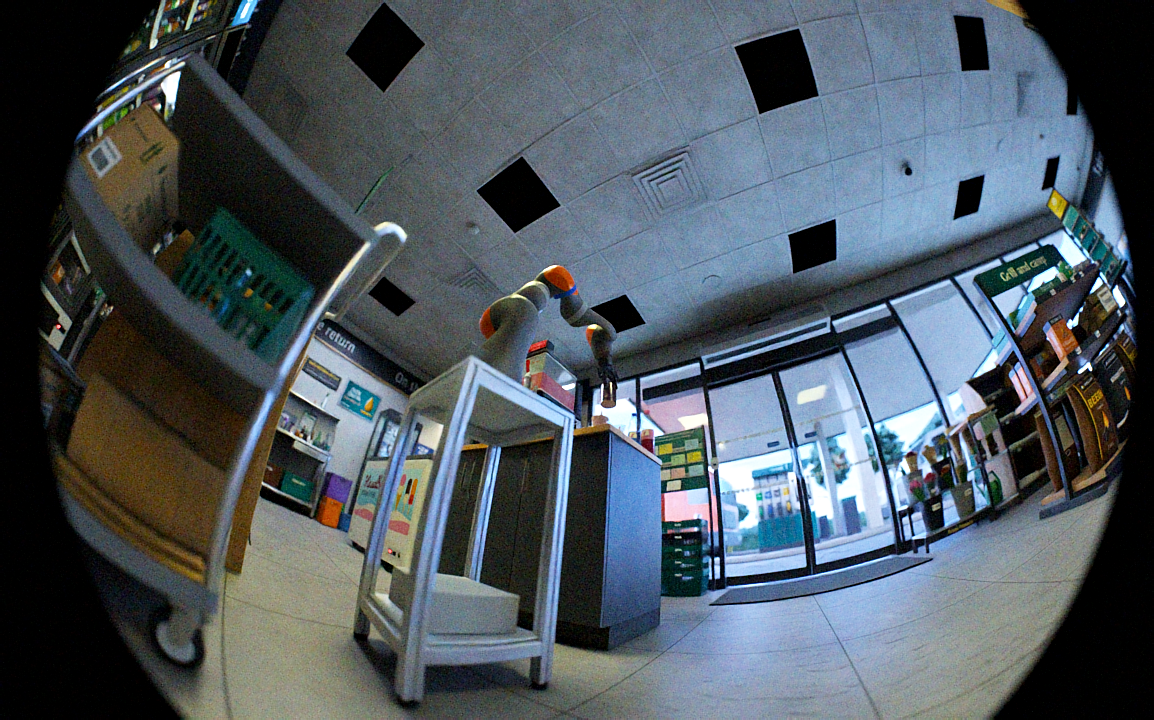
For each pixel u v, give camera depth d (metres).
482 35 1.425
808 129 1.726
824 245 2.553
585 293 3.437
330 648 0.332
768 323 3.054
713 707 0.335
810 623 0.724
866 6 0.738
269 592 0.408
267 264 0.377
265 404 0.294
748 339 3.122
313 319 0.393
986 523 0.748
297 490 2.434
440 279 3.365
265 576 0.484
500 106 1.884
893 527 1.537
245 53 0.792
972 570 0.368
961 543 0.742
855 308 2.744
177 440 0.193
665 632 0.988
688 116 1.867
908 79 1.026
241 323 0.348
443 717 0.257
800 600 1.136
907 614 0.407
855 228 2.316
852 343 2.669
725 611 1.264
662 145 2.083
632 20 1.342
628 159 2.208
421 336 4.291
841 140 1.704
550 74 1.692
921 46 0.729
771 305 3.323
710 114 1.825
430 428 4.898
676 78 1.648
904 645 0.261
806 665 0.407
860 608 0.670
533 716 0.326
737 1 1.095
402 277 3.349
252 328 0.371
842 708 0.176
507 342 0.983
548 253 3.026
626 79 1.698
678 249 2.869
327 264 0.551
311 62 1.262
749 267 2.935
